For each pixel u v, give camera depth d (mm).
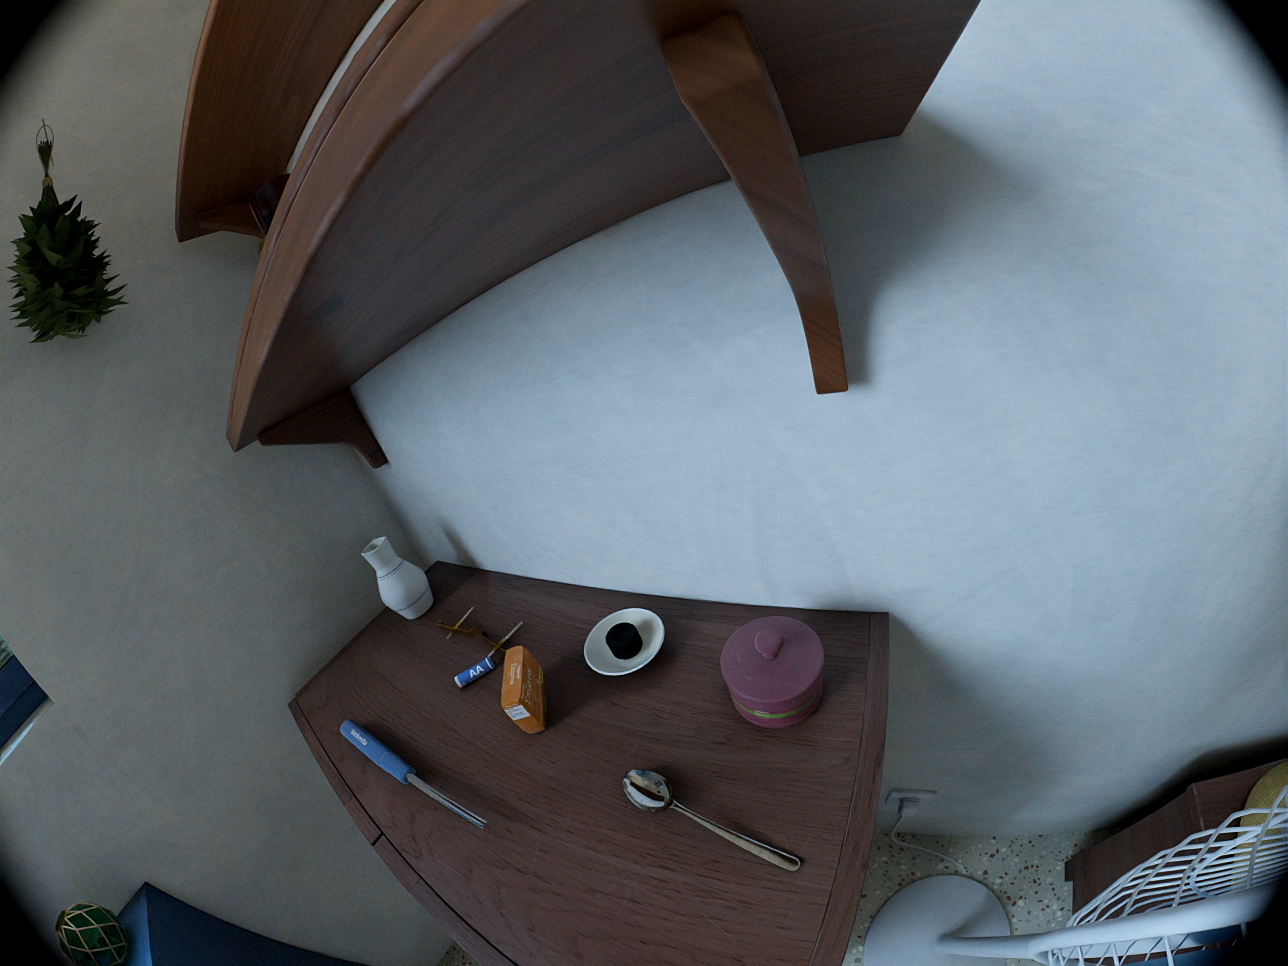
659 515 362
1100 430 150
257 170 286
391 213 91
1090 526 177
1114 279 108
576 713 317
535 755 286
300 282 99
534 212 151
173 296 317
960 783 397
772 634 252
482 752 298
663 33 50
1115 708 212
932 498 235
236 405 242
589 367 307
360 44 193
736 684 248
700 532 351
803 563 317
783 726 245
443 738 320
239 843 291
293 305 113
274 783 391
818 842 167
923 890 435
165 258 290
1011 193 121
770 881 156
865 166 153
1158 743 184
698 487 324
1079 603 203
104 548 239
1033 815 369
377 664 451
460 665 413
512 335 323
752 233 202
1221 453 92
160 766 234
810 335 194
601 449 349
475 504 505
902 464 235
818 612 331
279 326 124
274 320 119
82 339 195
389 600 497
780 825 186
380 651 477
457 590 569
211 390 396
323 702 399
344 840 458
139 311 272
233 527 428
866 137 135
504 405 375
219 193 269
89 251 140
